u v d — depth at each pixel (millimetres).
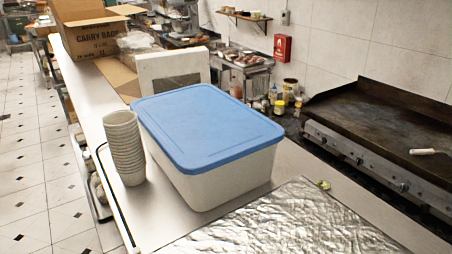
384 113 2119
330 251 400
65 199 2738
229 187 510
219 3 4021
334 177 583
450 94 1921
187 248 411
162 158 566
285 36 3021
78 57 1310
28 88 5250
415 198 1603
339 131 1996
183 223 491
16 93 5058
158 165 632
